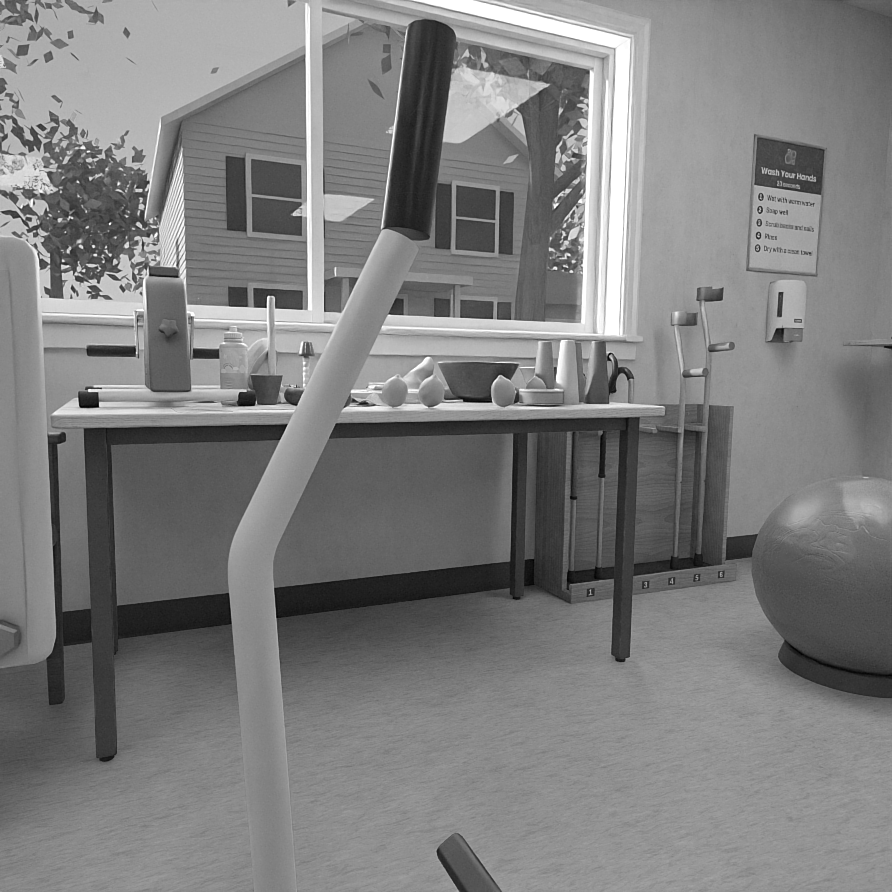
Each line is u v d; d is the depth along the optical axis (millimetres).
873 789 1456
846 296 3345
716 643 2218
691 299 2977
